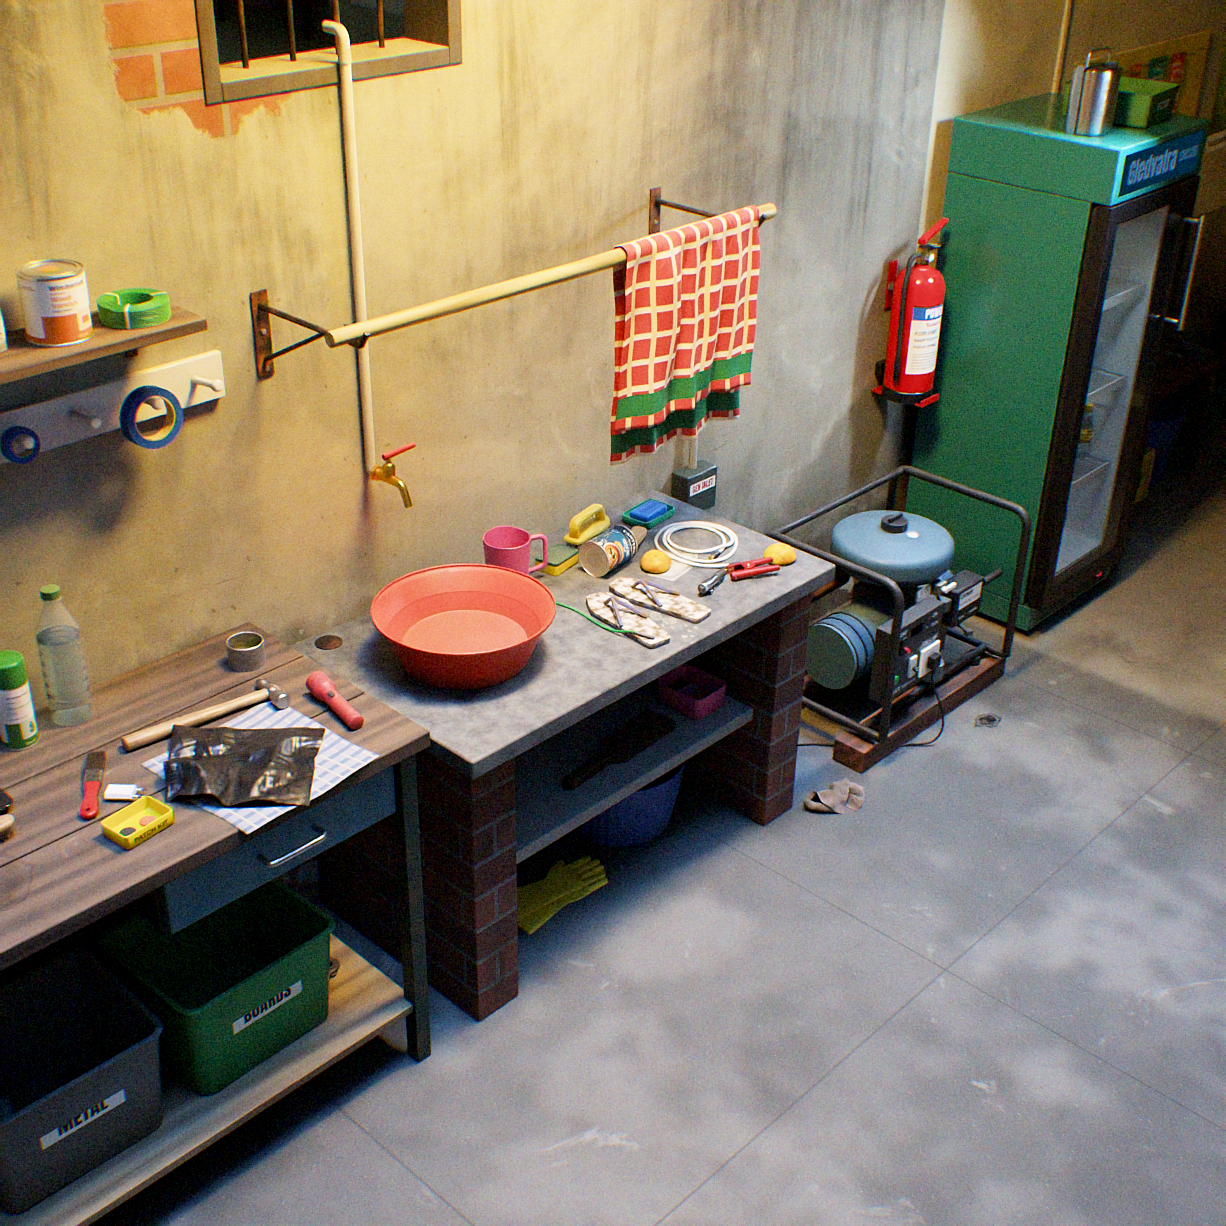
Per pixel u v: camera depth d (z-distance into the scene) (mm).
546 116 3343
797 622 3757
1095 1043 3360
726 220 3404
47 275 2516
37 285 2513
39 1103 2648
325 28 2900
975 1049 3339
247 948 3303
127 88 2631
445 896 3291
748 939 3630
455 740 3046
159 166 2725
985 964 3569
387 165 3083
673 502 3996
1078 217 4236
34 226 2599
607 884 3794
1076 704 4532
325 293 3085
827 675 4296
